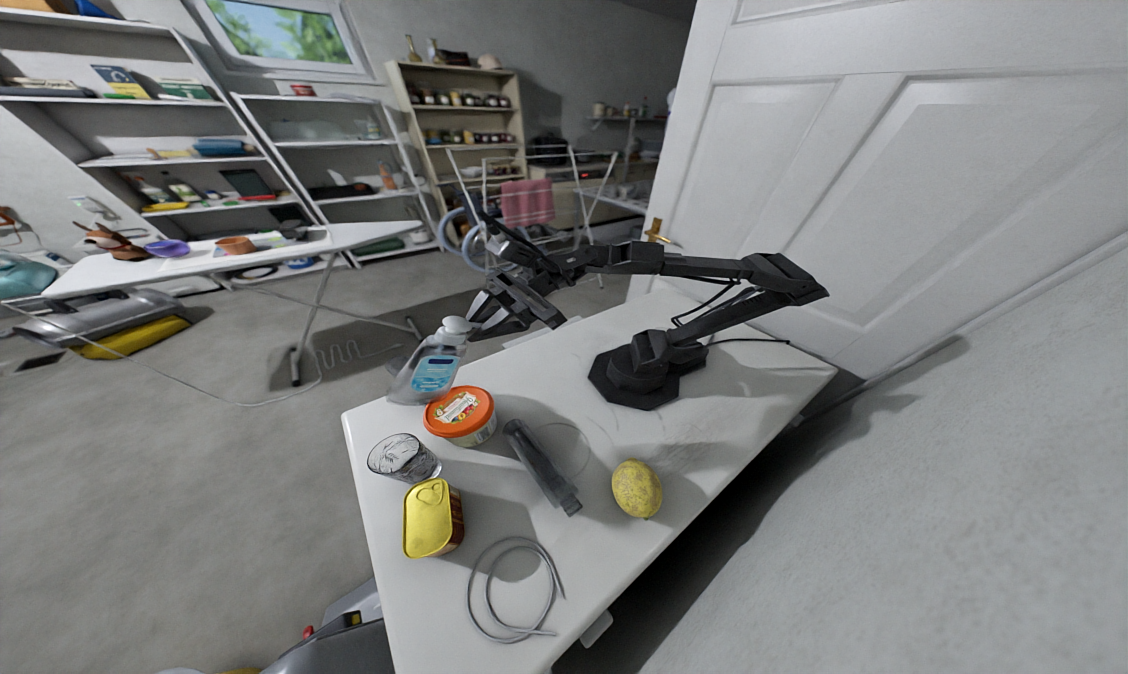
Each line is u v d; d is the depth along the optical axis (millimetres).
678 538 840
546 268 390
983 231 536
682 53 3348
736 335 828
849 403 765
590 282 2526
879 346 738
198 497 1084
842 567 268
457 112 2534
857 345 776
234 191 2110
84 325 1492
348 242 1238
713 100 772
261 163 2092
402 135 2434
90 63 1520
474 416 480
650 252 379
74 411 1363
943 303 613
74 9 1416
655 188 1033
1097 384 239
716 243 956
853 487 378
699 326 538
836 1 540
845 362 819
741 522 572
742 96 716
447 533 370
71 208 1782
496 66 2258
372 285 2382
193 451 1225
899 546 242
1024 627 144
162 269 998
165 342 1762
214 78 1707
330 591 886
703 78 756
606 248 400
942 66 482
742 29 651
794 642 235
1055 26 400
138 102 1504
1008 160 478
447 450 528
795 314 864
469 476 492
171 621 826
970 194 523
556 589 379
